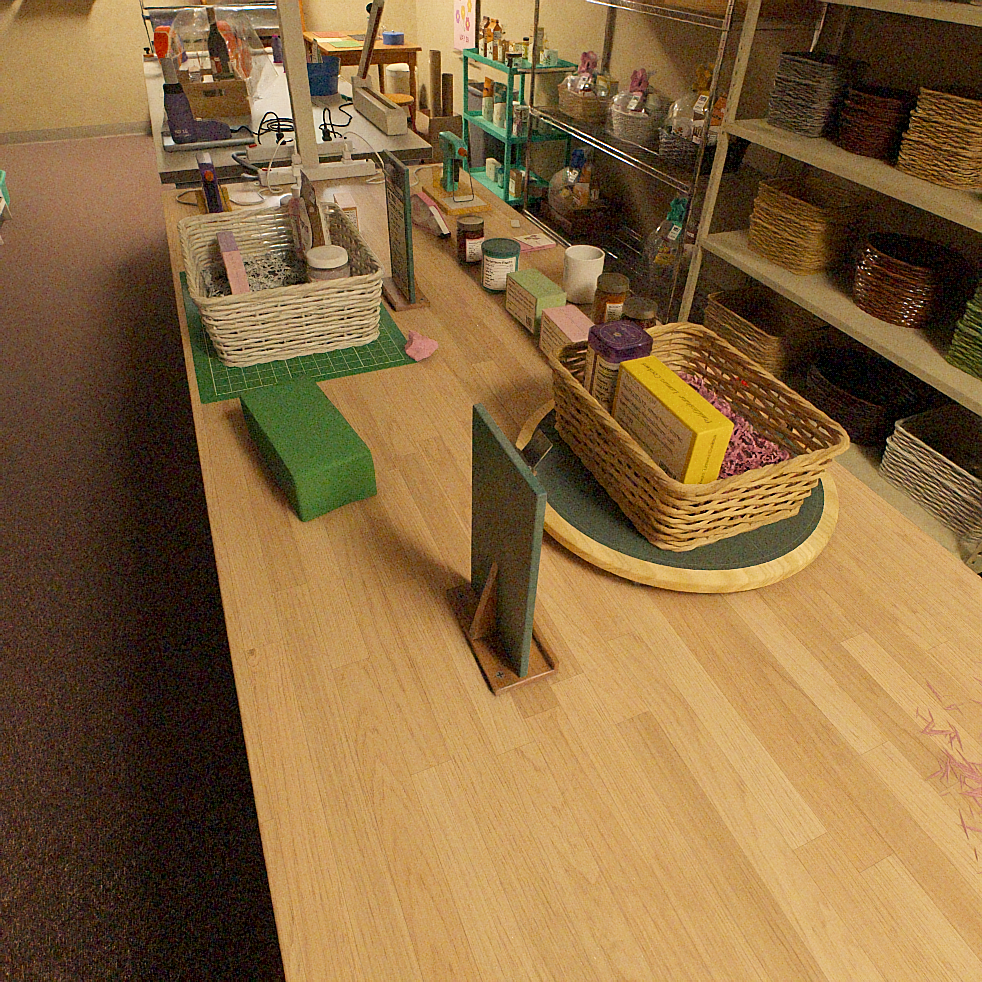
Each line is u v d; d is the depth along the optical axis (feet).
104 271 11.752
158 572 6.514
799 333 8.399
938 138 6.006
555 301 4.122
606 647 2.450
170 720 5.339
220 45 8.266
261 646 2.412
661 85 10.770
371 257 3.953
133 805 4.821
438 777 2.066
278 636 2.447
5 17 16.198
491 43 12.952
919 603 2.643
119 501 7.263
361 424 3.455
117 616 6.099
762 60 8.826
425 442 3.353
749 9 7.034
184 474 7.634
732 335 8.894
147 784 4.941
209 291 4.291
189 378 3.746
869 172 6.364
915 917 1.793
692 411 2.429
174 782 4.960
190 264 3.806
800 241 7.602
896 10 5.628
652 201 11.741
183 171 6.712
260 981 4.041
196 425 3.414
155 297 11.013
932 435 7.923
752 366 2.999
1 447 7.921
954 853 1.922
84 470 7.641
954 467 6.425
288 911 1.773
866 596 2.664
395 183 4.100
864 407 7.389
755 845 1.933
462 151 5.662
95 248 12.529
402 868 1.864
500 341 4.152
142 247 12.602
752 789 2.060
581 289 4.490
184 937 4.203
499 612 2.331
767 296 9.462
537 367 3.929
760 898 1.826
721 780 2.080
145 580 6.432
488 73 16.357
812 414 2.738
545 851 1.909
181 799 4.867
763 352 8.463
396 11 19.501
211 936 4.214
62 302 10.815
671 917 1.787
